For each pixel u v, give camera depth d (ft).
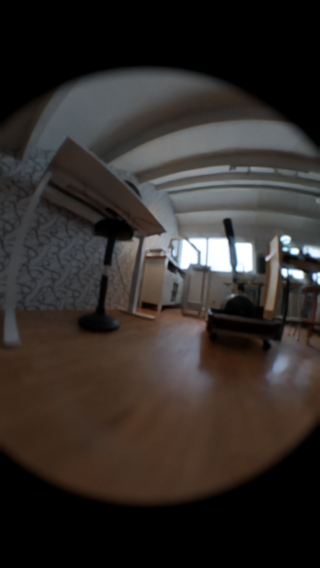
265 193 5.783
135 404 0.859
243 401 0.789
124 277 6.139
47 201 2.565
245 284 7.695
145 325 3.762
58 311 3.354
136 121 1.724
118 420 0.649
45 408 0.527
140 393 1.021
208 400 0.910
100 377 1.161
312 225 4.610
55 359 1.218
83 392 0.866
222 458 0.269
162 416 0.737
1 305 1.933
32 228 2.426
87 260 4.253
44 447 0.229
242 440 0.359
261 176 3.931
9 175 1.339
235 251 3.218
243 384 1.076
